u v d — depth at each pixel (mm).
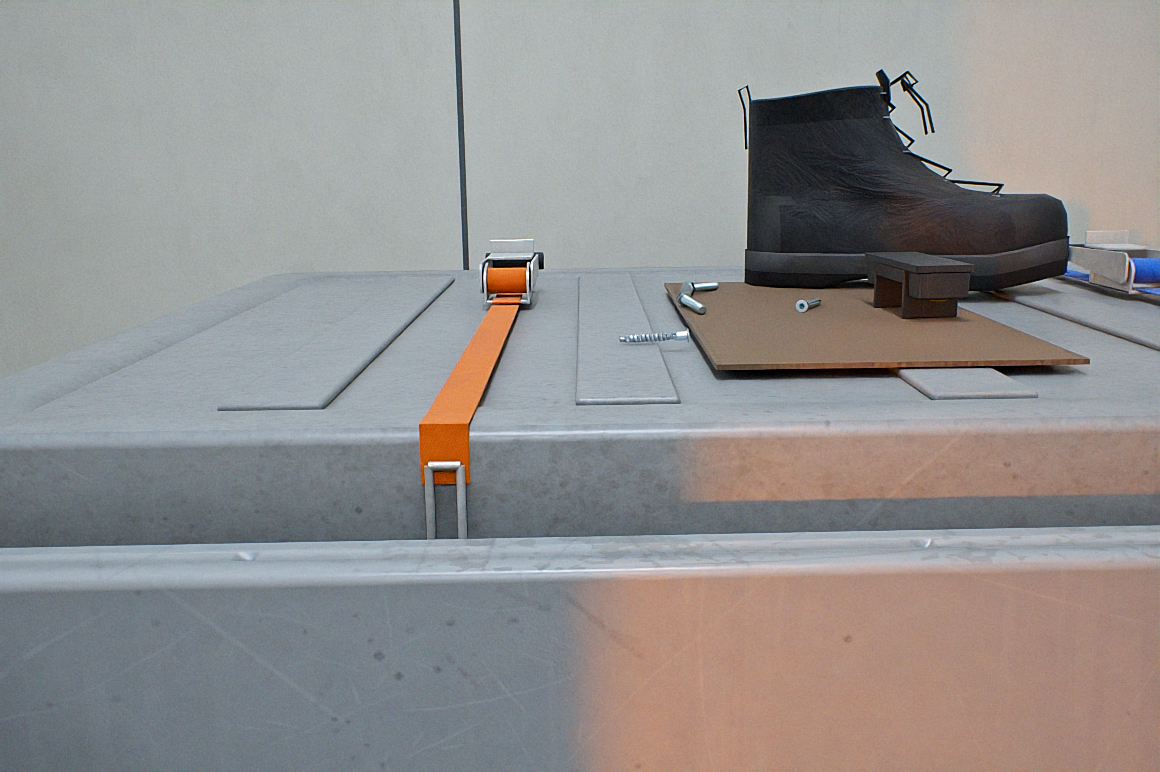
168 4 1459
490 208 1516
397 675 460
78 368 744
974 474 570
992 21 1470
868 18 1468
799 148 1059
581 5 1462
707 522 574
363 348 809
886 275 910
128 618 453
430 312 1032
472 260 1530
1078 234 1529
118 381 729
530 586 453
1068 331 872
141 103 1484
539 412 597
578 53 1475
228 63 1474
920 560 458
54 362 768
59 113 1486
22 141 1493
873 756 470
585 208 1517
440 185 1509
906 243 1047
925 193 1038
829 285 1075
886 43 1475
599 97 1487
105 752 464
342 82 1480
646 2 1462
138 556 476
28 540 573
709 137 1498
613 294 1100
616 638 458
